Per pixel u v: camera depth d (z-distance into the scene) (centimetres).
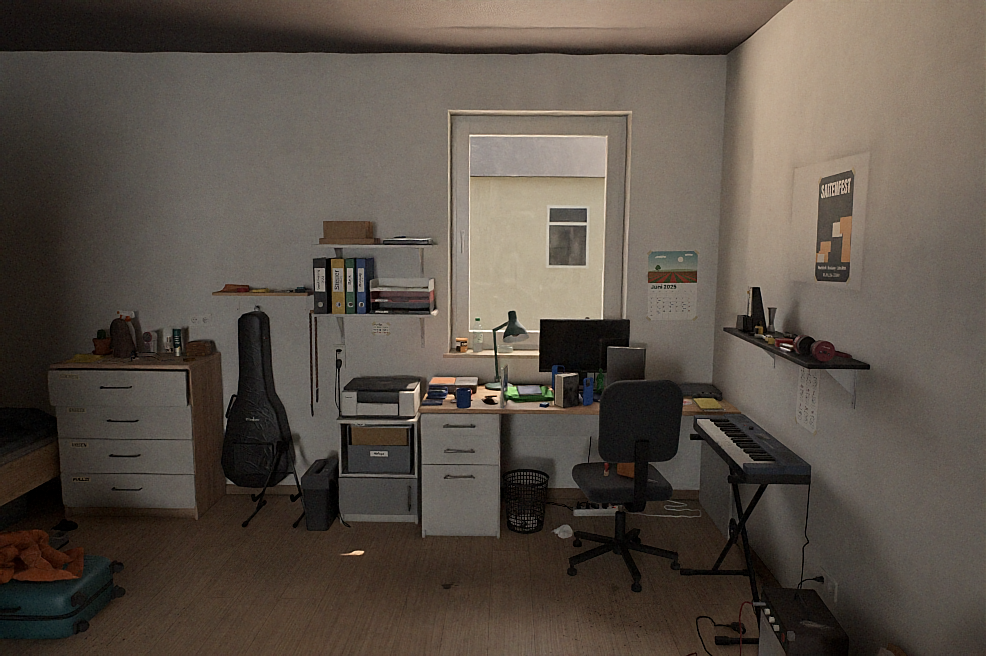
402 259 438.9
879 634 244.2
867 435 253.5
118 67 426.6
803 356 267.8
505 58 423.1
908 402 227.9
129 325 435.3
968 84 199.6
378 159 431.5
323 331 445.2
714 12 342.5
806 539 304.0
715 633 301.4
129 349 424.8
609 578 348.8
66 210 437.8
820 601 265.4
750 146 379.1
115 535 393.6
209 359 428.7
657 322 441.8
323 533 398.4
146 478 411.1
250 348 430.5
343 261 409.4
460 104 426.8
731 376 407.5
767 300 352.2
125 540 387.4
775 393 340.6
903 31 232.8
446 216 435.2
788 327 325.6
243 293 422.2
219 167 433.3
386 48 414.1
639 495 331.0
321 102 427.7
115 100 429.1
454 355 443.0
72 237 439.8
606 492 338.6
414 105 427.2
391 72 424.9
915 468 223.6
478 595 331.5
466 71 424.3
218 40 399.6
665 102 425.1
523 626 305.6
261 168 433.0
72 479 411.7
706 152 428.4
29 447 400.1
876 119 249.4
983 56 193.4
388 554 373.0
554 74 423.9
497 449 385.3
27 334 447.9
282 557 368.6
